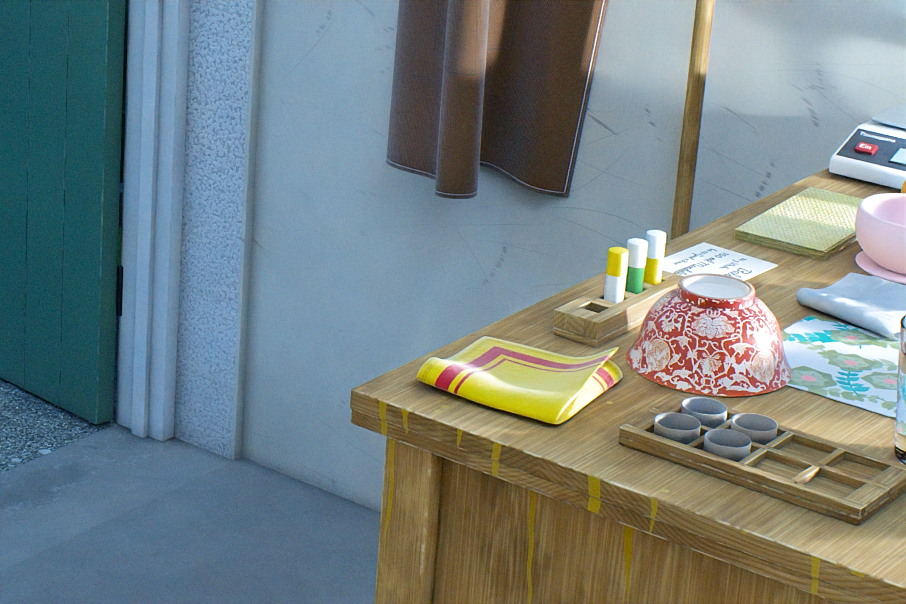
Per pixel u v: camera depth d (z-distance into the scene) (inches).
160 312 153.41
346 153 142.26
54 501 146.96
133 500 147.39
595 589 77.06
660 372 82.35
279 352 149.62
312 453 149.56
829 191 102.59
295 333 148.32
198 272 151.93
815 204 100.79
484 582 80.23
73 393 158.74
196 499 147.76
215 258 150.62
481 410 79.68
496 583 79.87
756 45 121.78
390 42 138.12
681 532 73.13
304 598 135.62
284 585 137.08
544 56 129.44
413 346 141.94
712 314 81.85
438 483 80.50
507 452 77.10
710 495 73.74
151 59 148.36
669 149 126.71
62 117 153.89
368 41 139.23
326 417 148.07
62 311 157.93
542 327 87.24
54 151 155.23
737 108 123.34
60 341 158.76
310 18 141.90
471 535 80.17
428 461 79.81
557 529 77.59
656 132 127.03
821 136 120.37
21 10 155.02
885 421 79.68
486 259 136.75
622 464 75.79
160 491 148.73
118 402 158.04
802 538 71.01
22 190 158.72
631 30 126.72
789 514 72.58
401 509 81.11
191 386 154.64
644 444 76.63
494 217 135.70
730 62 123.04
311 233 145.59
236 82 146.09
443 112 128.75
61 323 158.33
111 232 153.71
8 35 156.61
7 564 138.70
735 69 122.92
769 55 121.40
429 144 133.55
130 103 151.14
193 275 152.30
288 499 148.10
